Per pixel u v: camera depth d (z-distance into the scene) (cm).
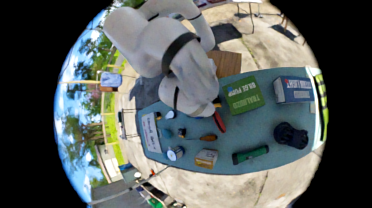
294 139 14.2
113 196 37.4
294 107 17.6
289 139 16.9
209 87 11.2
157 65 9.9
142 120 75.7
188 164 50.8
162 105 59.5
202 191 134.1
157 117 60.0
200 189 136.5
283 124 20.2
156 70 11.4
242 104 23.8
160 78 174.6
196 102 13.3
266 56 66.5
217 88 12.7
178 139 53.5
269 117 26.7
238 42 85.4
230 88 25.4
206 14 99.0
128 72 314.1
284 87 16.0
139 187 229.5
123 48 7.1
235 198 95.5
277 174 59.5
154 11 6.5
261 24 45.7
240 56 35.1
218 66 42.9
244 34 75.2
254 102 21.6
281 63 53.6
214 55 43.1
